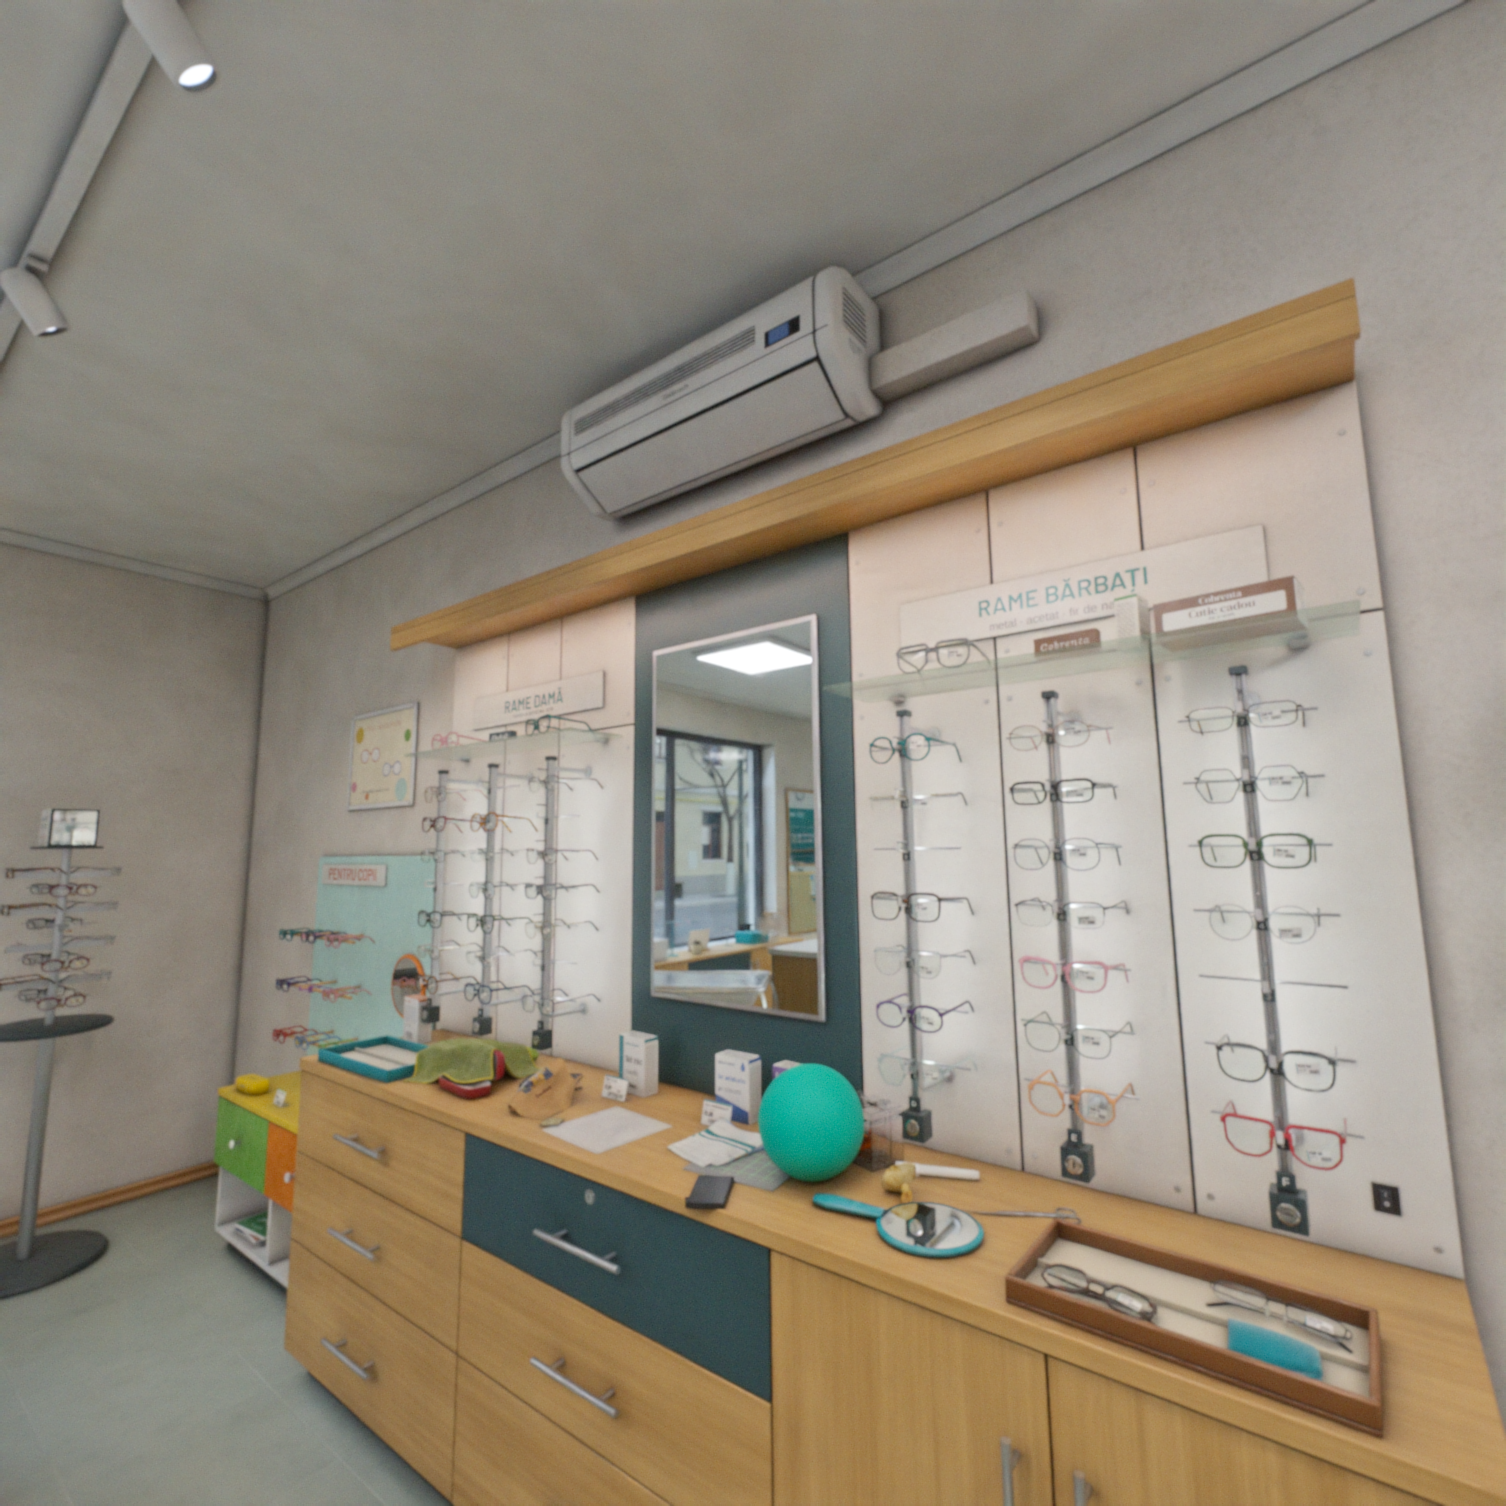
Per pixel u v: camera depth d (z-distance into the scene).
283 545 3.108
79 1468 1.724
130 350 1.896
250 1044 3.303
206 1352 2.120
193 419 2.200
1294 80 1.224
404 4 1.129
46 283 1.671
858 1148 1.262
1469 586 1.041
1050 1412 0.875
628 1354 1.269
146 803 3.226
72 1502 1.634
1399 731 1.071
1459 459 1.060
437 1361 1.584
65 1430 1.838
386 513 2.826
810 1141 1.214
